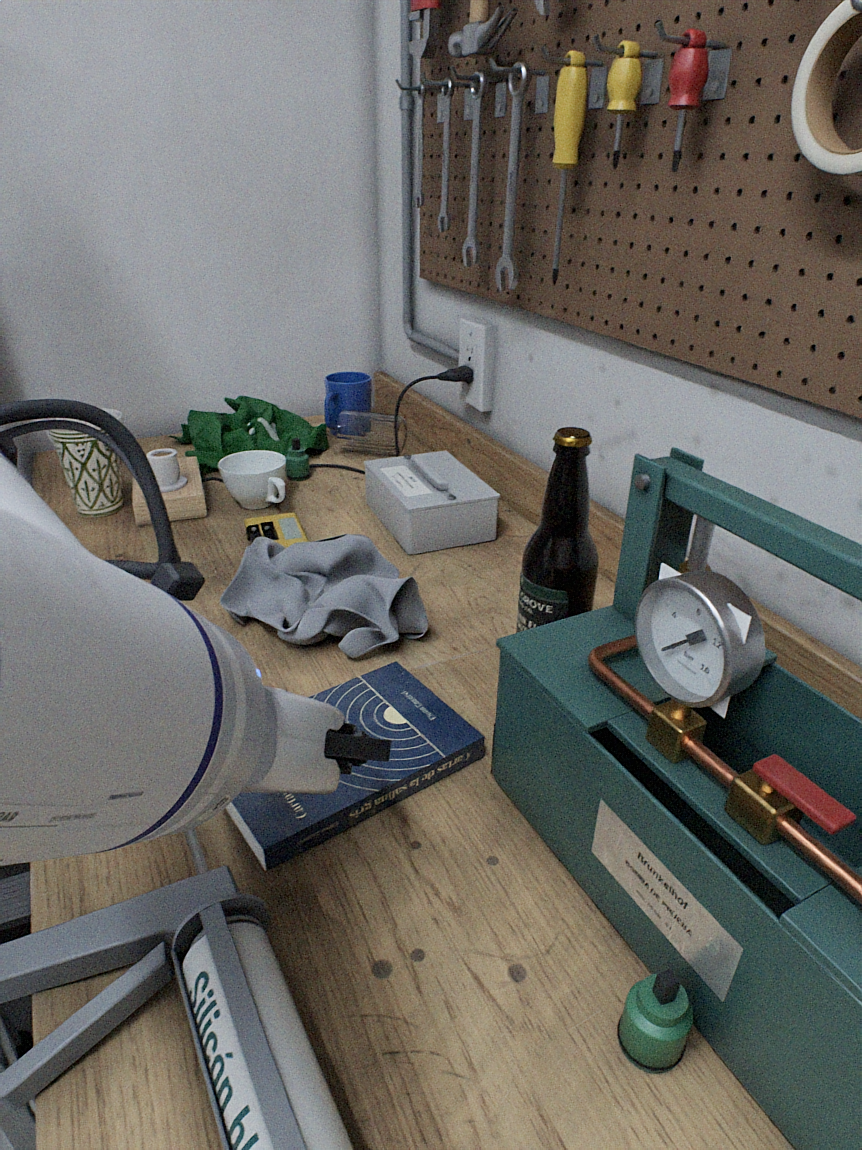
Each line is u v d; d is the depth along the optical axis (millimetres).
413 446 1237
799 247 548
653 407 755
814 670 610
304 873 495
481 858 507
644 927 422
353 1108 368
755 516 418
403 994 422
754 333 603
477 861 505
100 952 413
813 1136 331
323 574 799
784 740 502
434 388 1218
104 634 197
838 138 481
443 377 1035
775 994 335
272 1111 318
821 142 470
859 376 527
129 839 247
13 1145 814
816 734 476
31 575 174
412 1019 409
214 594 811
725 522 439
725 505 436
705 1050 394
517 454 1006
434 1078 382
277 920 463
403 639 740
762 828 350
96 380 1213
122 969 432
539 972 434
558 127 703
